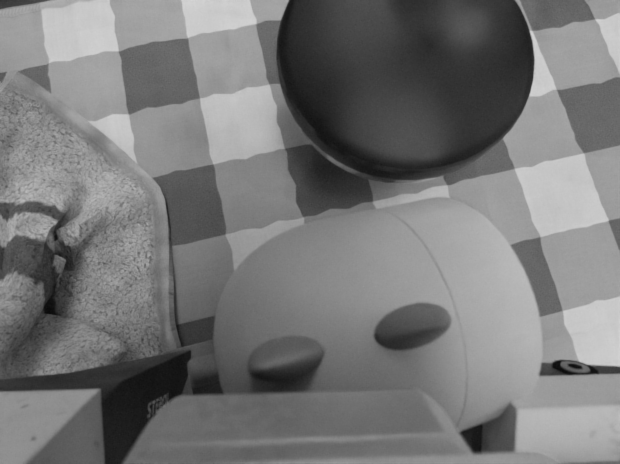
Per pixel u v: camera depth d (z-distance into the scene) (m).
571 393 0.070
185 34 0.195
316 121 0.121
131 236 0.170
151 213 0.171
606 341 0.172
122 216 0.167
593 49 0.199
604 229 0.182
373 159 0.120
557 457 0.066
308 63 0.124
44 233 0.142
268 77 0.192
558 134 0.190
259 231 0.178
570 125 0.191
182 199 0.179
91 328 0.156
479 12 0.129
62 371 0.134
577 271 0.178
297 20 0.126
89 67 0.190
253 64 0.193
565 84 0.195
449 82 0.124
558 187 0.185
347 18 0.127
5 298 0.127
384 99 0.122
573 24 0.202
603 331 0.173
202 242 0.176
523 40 0.127
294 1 0.129
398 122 0.121
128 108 0.187
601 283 0.177
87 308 0.165
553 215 0.182
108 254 0.169
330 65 0.124
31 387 0.077
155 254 0.170
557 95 0.194
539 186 0.185
